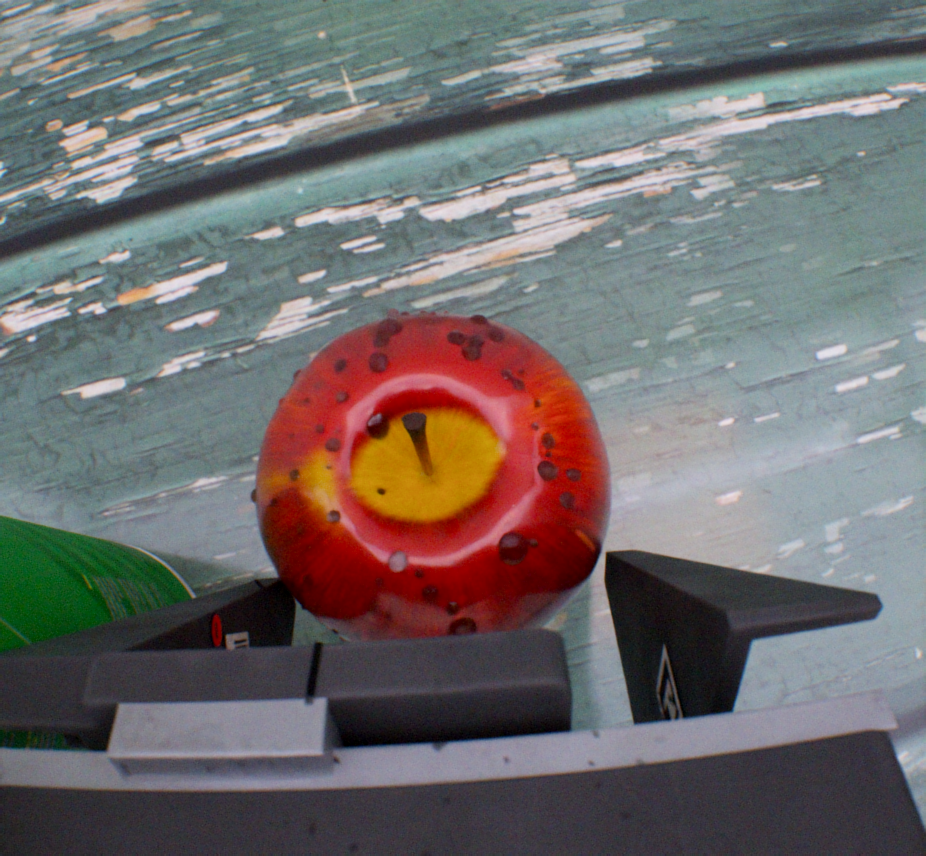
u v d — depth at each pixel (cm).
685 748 8.1
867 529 22.5
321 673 8.6
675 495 22.8
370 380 16.6
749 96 25.6
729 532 22.5
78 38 26.5
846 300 24.0
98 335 24.0
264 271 24.4
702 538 22.5
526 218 24.6
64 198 25.0
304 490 16.2
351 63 26.0
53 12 26.8
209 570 22.4
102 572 16.9
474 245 24.5
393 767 8.2
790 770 7.8
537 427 16.5
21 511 22.8
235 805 7.9
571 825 7.5
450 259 24.4
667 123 25.4
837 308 23.9
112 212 24.9
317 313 24.0
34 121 25.8
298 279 24.3
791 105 25.5
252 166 25.2
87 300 24.2
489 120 25.4
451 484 17.2
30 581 13.3
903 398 23.3
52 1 27.0
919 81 25.8
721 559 22.3
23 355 23.9
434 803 7.8
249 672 8.7
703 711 10.7
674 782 7.8
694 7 26.4
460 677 8.5
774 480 22.8
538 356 17.7
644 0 26.5
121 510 22.8
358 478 16.3
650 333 23.8
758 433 23.1
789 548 22.4
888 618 21.9
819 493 22.7
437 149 25.2
